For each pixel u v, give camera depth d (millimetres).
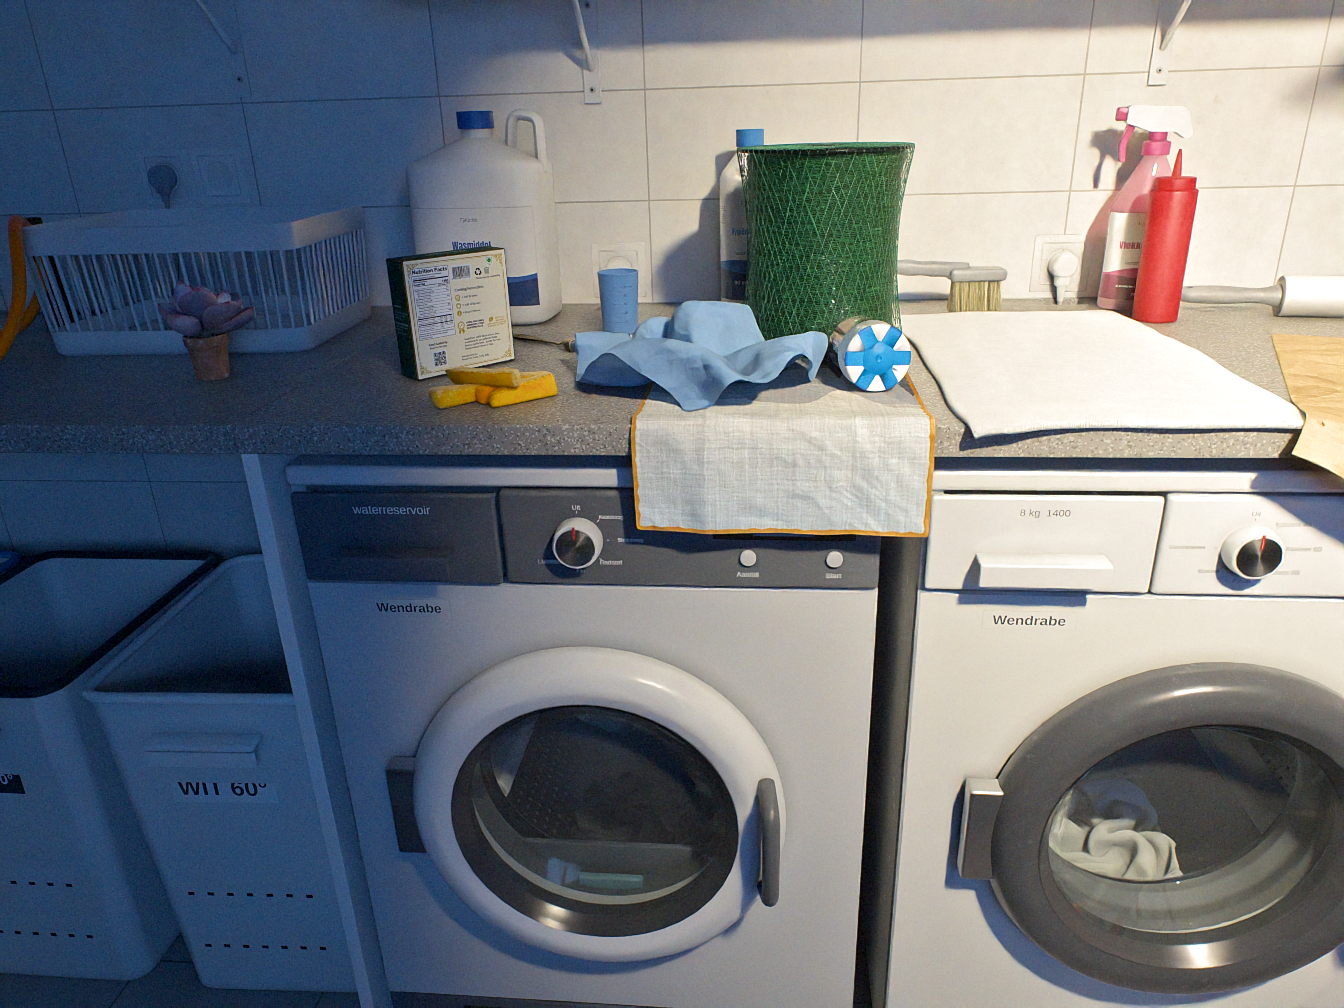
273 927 1332
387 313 1443
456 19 1332
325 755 1109
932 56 1294
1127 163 1322
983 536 912
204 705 1174
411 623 1019
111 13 1372
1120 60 1275
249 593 1561
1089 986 1126
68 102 1426
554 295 1358
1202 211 1337
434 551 966
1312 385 937
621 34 1320
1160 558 907
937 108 1318
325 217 1240
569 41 1329
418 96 1376
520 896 1118
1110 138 1312
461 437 905
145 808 1252
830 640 979
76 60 1402
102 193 1475
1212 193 1327
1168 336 1154
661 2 1300
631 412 924
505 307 1107
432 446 912
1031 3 1259
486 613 1005
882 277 1082
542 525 954
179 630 1389
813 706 1012
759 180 1063
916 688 991
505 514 954
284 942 1344
